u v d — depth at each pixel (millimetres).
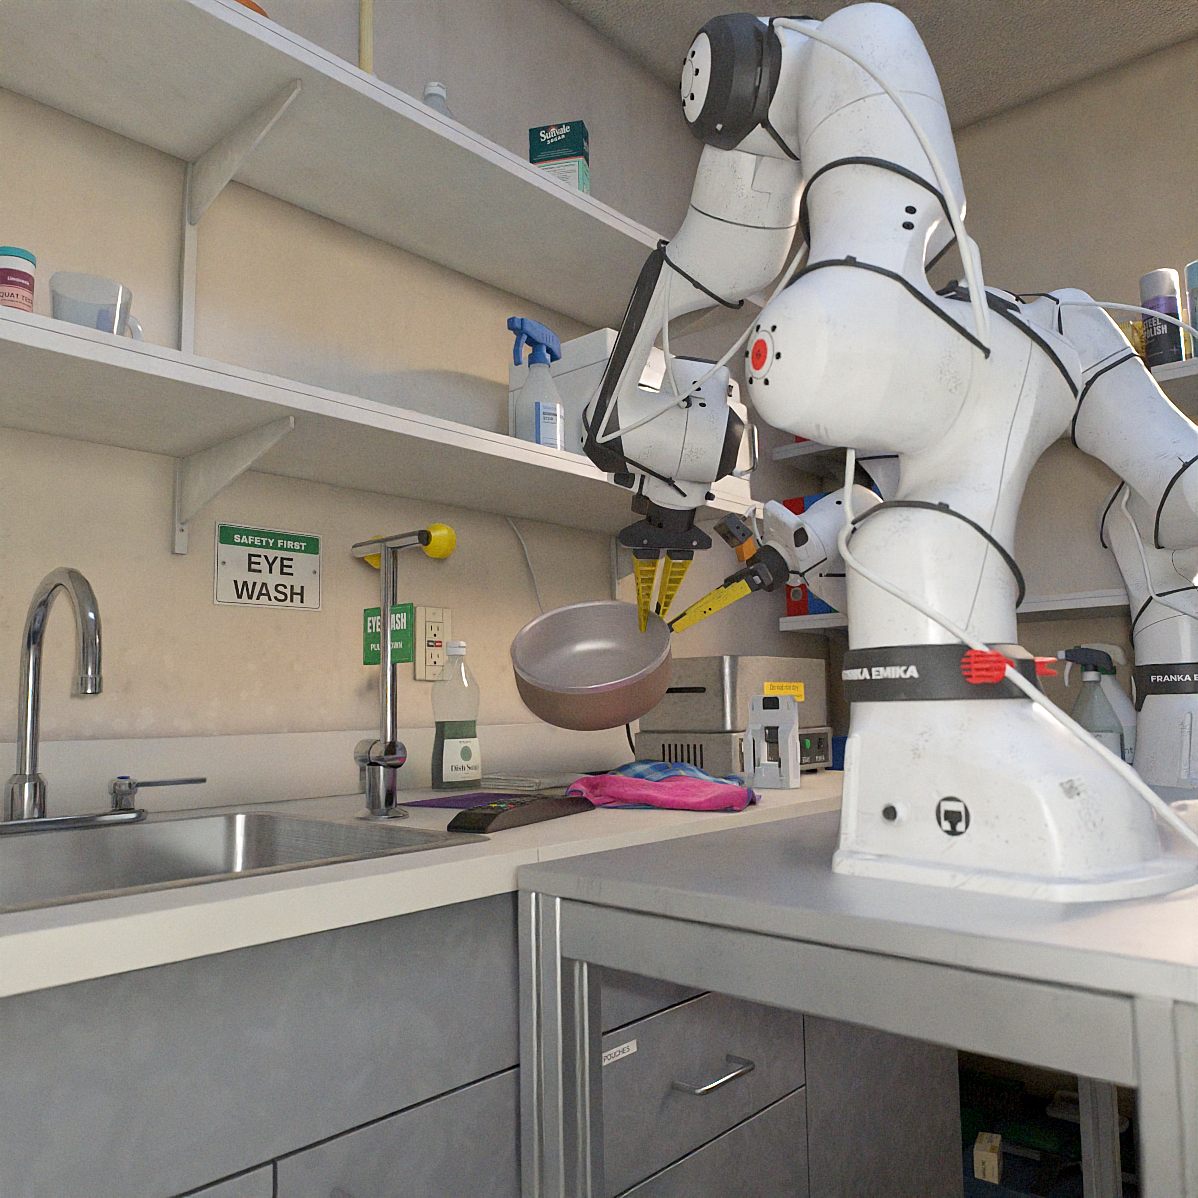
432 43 1633
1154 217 2043
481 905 810
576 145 1520
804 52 742
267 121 1147
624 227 1497
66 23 1006
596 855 692
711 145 844
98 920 564
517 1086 823
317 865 747
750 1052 1081
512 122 1764
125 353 906
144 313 1226
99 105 1146
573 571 1787
